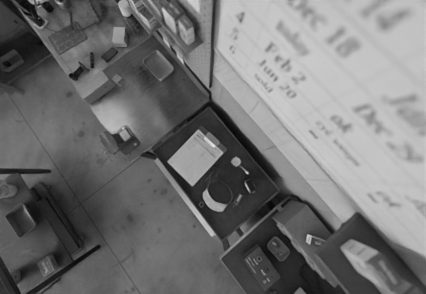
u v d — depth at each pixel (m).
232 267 1.042
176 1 0.660
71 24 1.268
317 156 0.580
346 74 0.330
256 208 1.028
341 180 0.557
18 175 1.646
